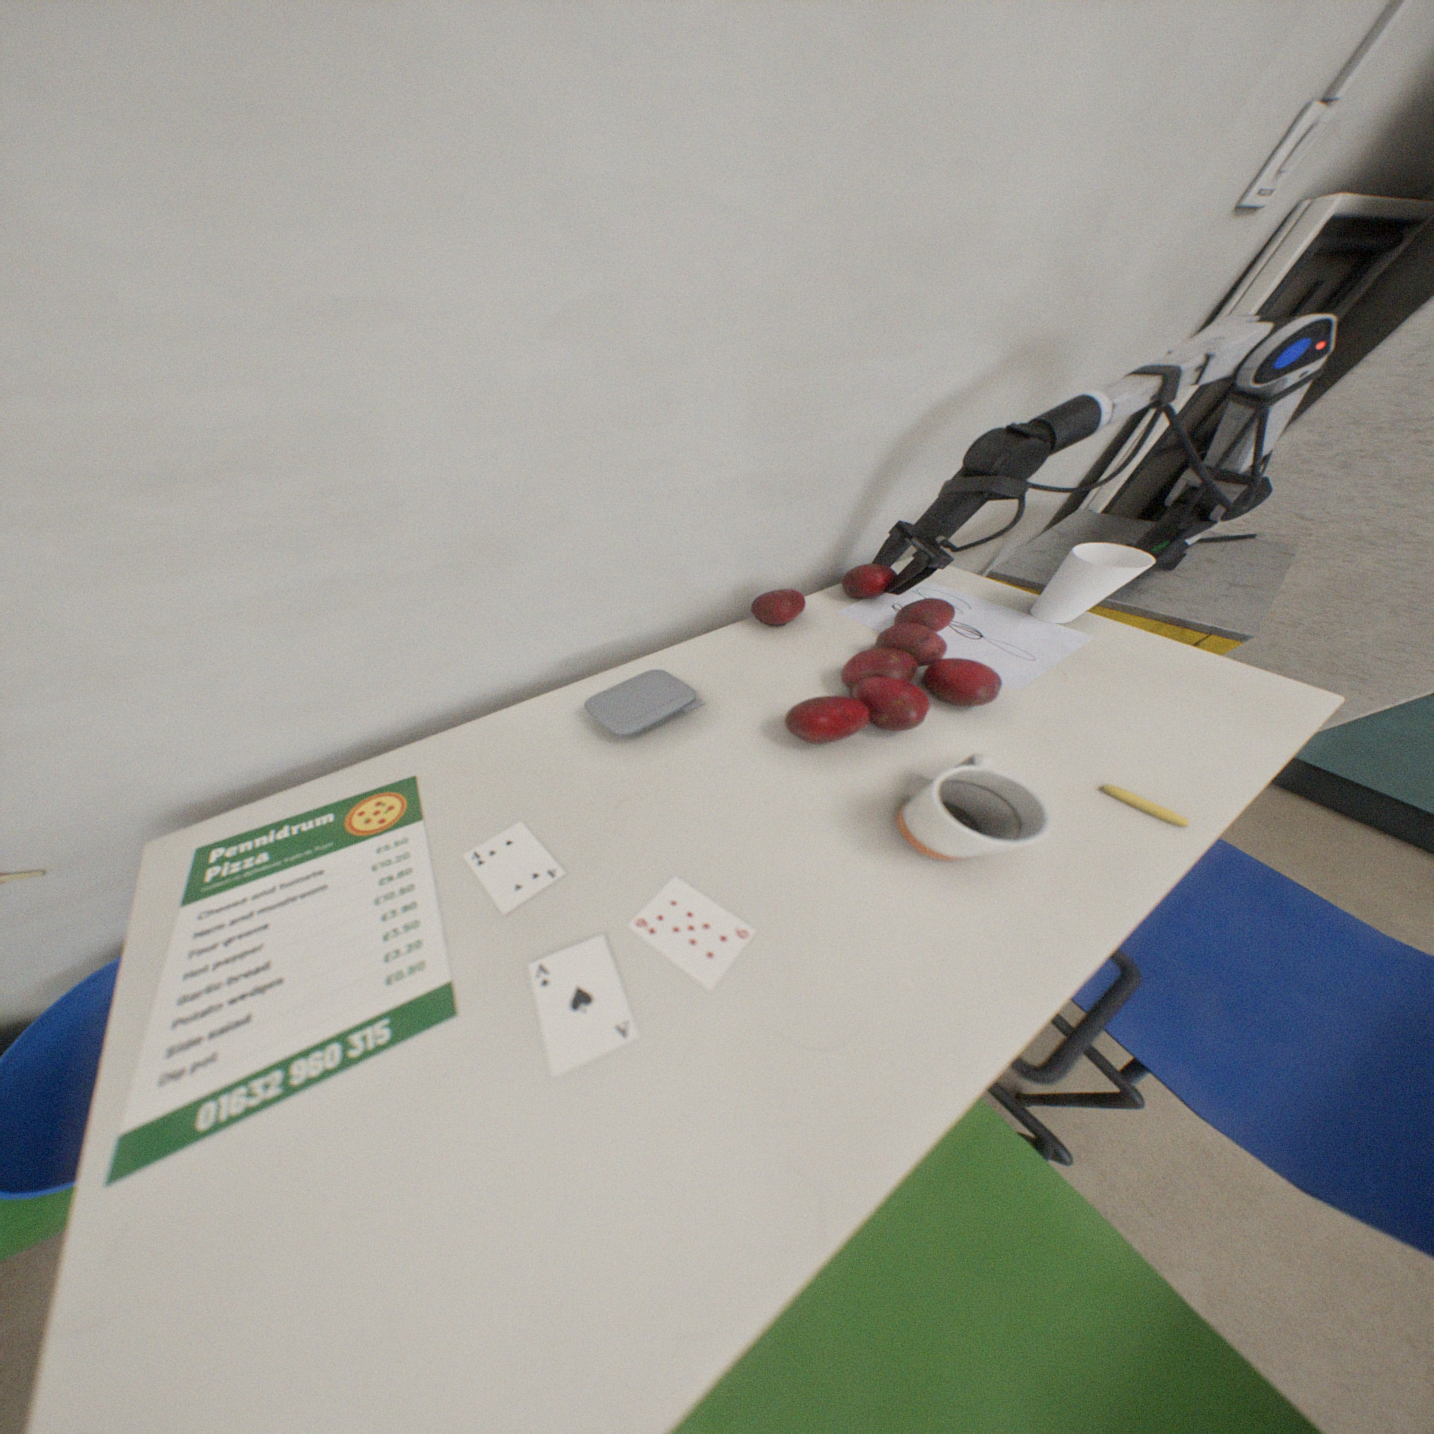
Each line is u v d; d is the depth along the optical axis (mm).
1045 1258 358
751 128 272
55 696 313
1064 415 440
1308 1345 540
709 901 341
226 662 355
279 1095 267
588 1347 197
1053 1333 331
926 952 309
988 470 476
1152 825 372
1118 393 433
